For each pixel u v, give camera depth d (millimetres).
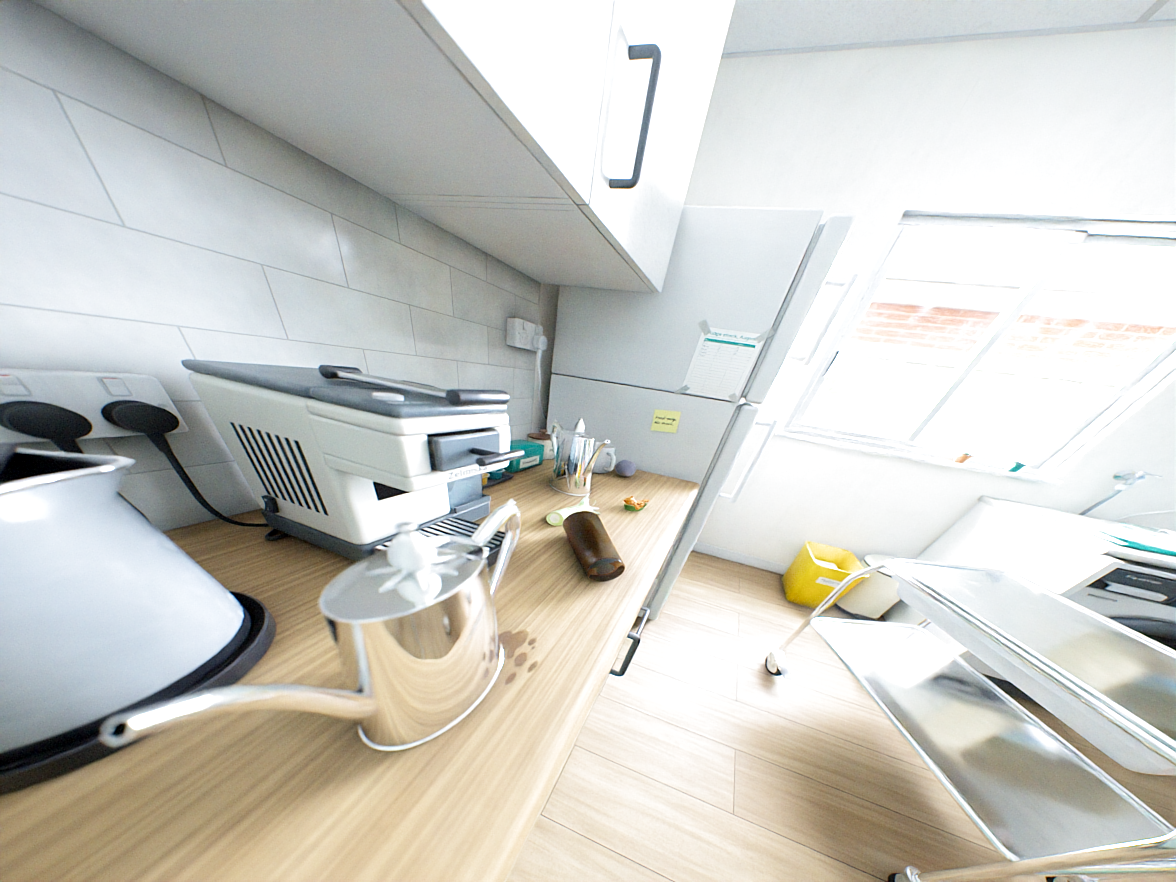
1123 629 722
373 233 468
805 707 1136
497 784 212
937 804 906
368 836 181
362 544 372
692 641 1354
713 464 955
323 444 288
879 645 1037
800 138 1092
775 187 1168
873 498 1608
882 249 1163
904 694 866
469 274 631
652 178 507
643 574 466
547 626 346
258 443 327
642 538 571
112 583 185
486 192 408
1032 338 2910
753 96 1077
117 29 248
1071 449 1303
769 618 1570
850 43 959
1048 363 2958
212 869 162
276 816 183
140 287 319
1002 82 922
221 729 218
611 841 736
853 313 1301
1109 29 834
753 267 689
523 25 249
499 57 243
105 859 161
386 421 245
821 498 1689
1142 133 895
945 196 1058
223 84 289
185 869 161
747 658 1310
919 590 792
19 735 172
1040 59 886
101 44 259
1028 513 1233
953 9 845
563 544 512
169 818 177
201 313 359
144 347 335
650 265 632
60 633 170
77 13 239
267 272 391
